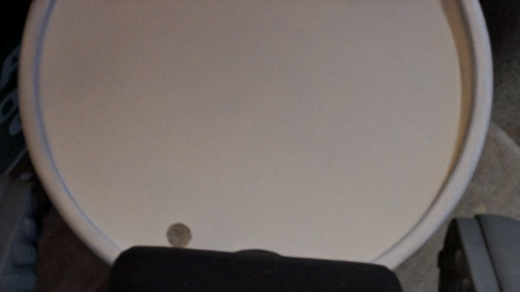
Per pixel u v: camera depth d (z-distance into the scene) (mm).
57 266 366
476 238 188
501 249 184
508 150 369
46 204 353
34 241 198
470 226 191
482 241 187
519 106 1176
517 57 1182
